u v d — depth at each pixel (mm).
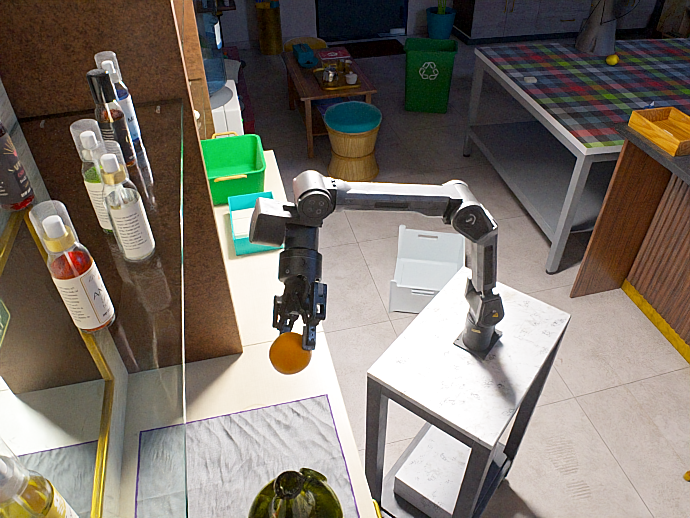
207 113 1730
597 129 2317
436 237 2911
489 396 1099
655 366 2213
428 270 2683
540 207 2721
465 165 3510
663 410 2044
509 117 4078
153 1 703
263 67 4927
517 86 2704
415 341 1217
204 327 1112
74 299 398
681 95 2626
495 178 3384
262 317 1277
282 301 889
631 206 2226
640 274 2438
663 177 2163
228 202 1557
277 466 979
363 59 5074
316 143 3754
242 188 1623
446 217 925
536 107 2544
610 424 2001
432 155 3615
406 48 3914
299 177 866
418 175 3413
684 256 2155
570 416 2032
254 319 1272
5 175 535
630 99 2577
